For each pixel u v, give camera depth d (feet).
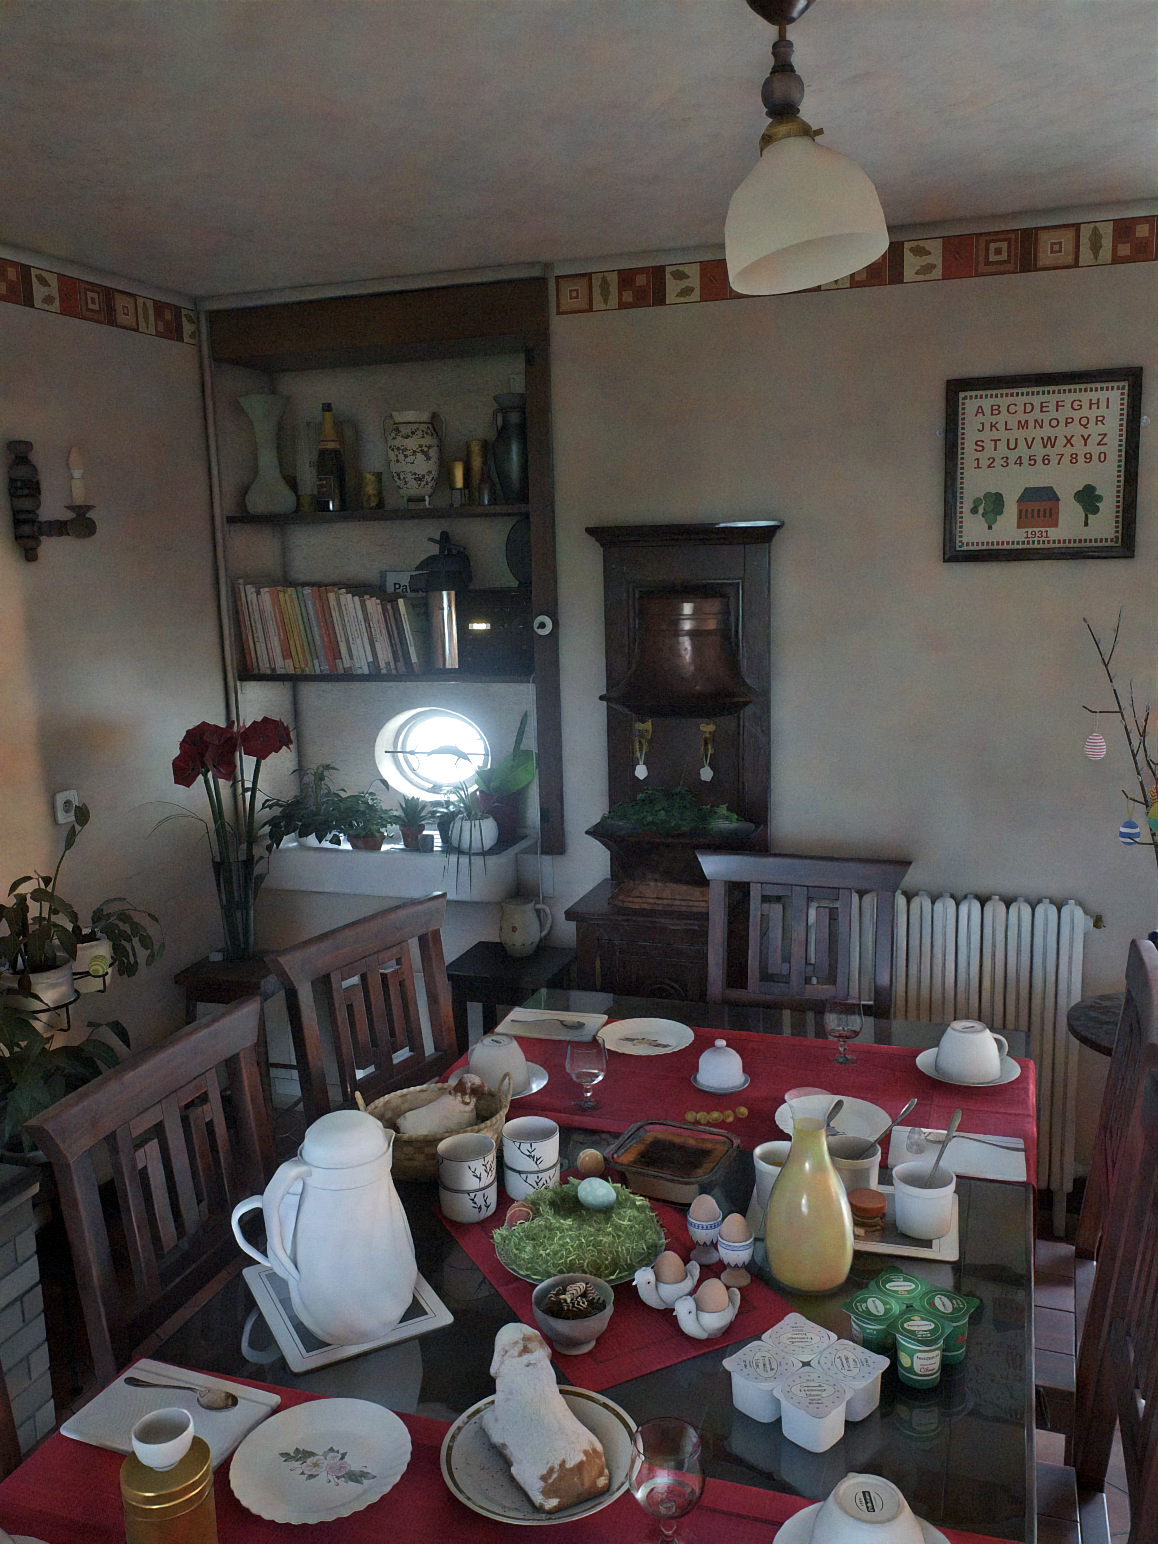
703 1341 5.400
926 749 10.863
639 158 8.257
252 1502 4.474
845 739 11.071
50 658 10.597
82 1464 4.771
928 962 10.723
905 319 10.330
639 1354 5.326
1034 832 10.695
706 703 10.728
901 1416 4.947
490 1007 12.004
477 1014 12.650
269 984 11.831
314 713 13.940
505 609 11.986
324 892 13.062
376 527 13.315
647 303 10.973
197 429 12.377
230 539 12.780
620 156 8.204
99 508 11.102
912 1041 8.638
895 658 10.816
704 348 10.885
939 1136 7.102
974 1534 4.309
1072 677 10.388
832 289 10.468
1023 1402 5.008
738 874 9.808
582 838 12.033
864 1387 4.866
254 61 6.464
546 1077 7.978
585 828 12.006
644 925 10.768
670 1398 5.088
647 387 11.100
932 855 11.002
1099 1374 5.694
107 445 11.173
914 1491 4.556
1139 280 9.745
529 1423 4.549
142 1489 4.102
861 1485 4.118
